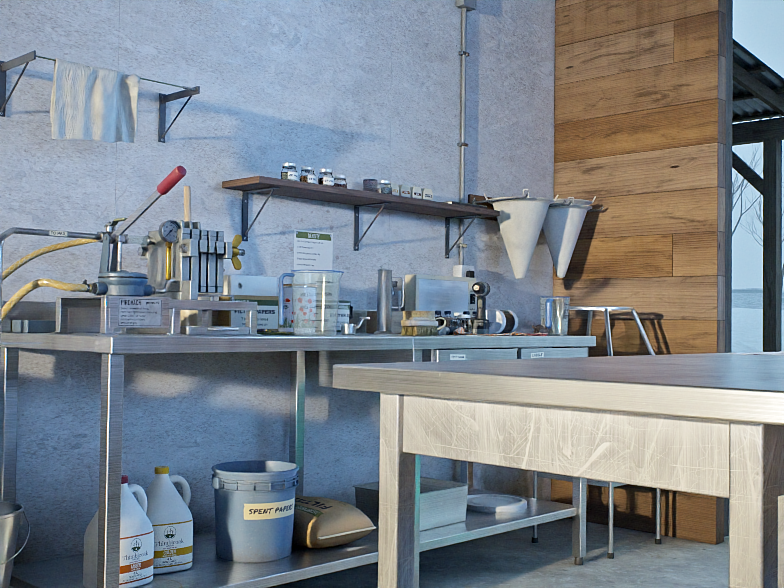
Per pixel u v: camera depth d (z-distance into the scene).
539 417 1.244
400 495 1.407
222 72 3.358
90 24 3.005
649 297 4.374
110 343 2.293
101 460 2.330
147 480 3.133
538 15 4.679
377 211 3.889
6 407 2.715
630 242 4.447
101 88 2.785
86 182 2.991
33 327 2.729
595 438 1.185
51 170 2.910
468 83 4.300
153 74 3.163
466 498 3.461
